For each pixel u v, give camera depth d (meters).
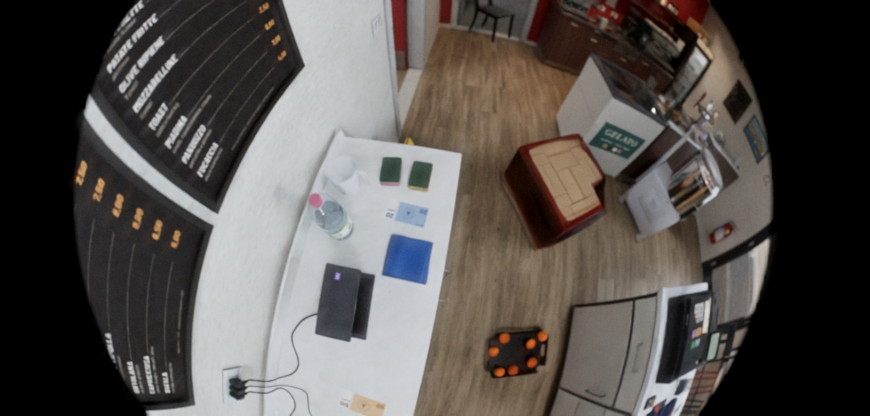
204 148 0.289
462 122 2.075
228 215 0.388
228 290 0.386
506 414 1.084
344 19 0.637
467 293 1.481
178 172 0.236
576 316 1.231
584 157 1.404
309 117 0.644
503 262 1.566
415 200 0.768
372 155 0.839
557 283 1.489
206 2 0.152
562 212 1.228
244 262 0.449
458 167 0.821
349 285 0.569
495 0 3.773
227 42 0.253
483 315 1.417
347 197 0.770
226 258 0.385
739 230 0.705
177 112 0.204
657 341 0.489
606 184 1.842
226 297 0.376
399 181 0.771
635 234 1.626
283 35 0.397
